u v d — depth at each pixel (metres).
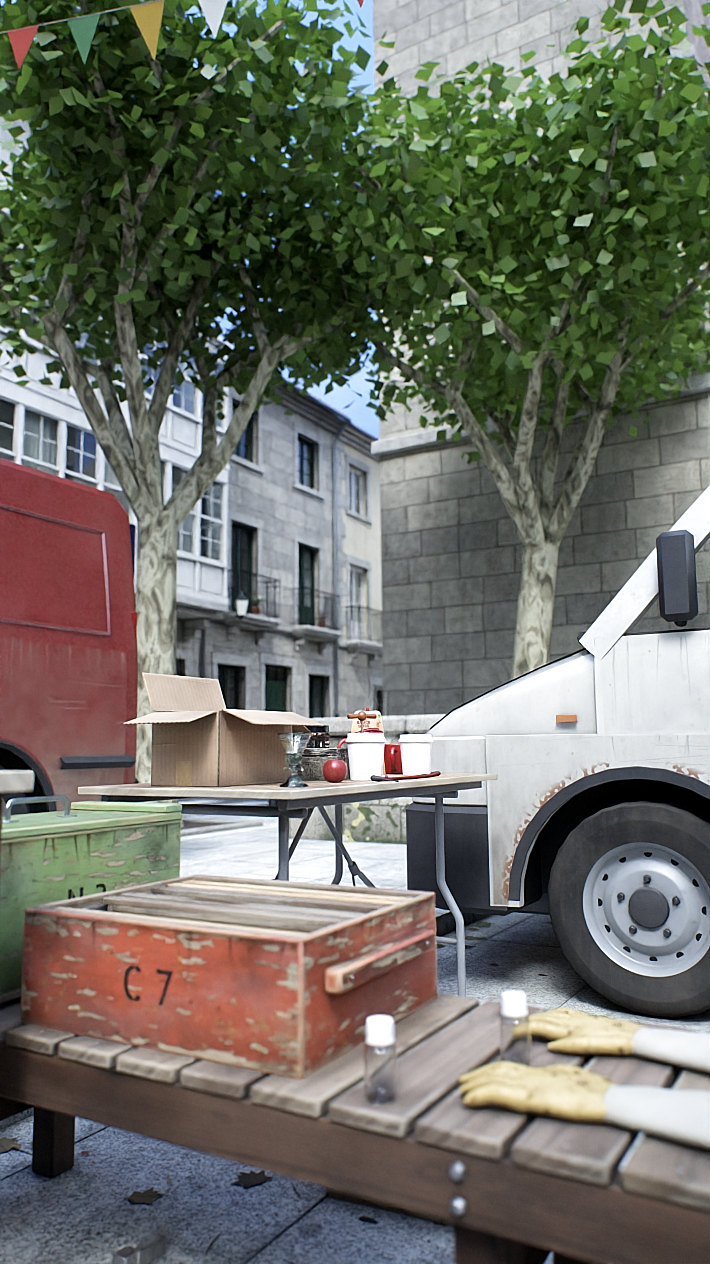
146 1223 1.586
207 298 9.009
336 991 1.166
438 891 3.092
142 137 7.110
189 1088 1.148
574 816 3.199
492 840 3.000
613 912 2.837
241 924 1.370
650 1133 0.935
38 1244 1.522
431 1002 1.445
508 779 2.994
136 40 6.548
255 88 6.922
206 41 6.710
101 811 1.867
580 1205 0.891
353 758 2.373
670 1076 1.130
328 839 7.070
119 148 6.727
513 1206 0.924
